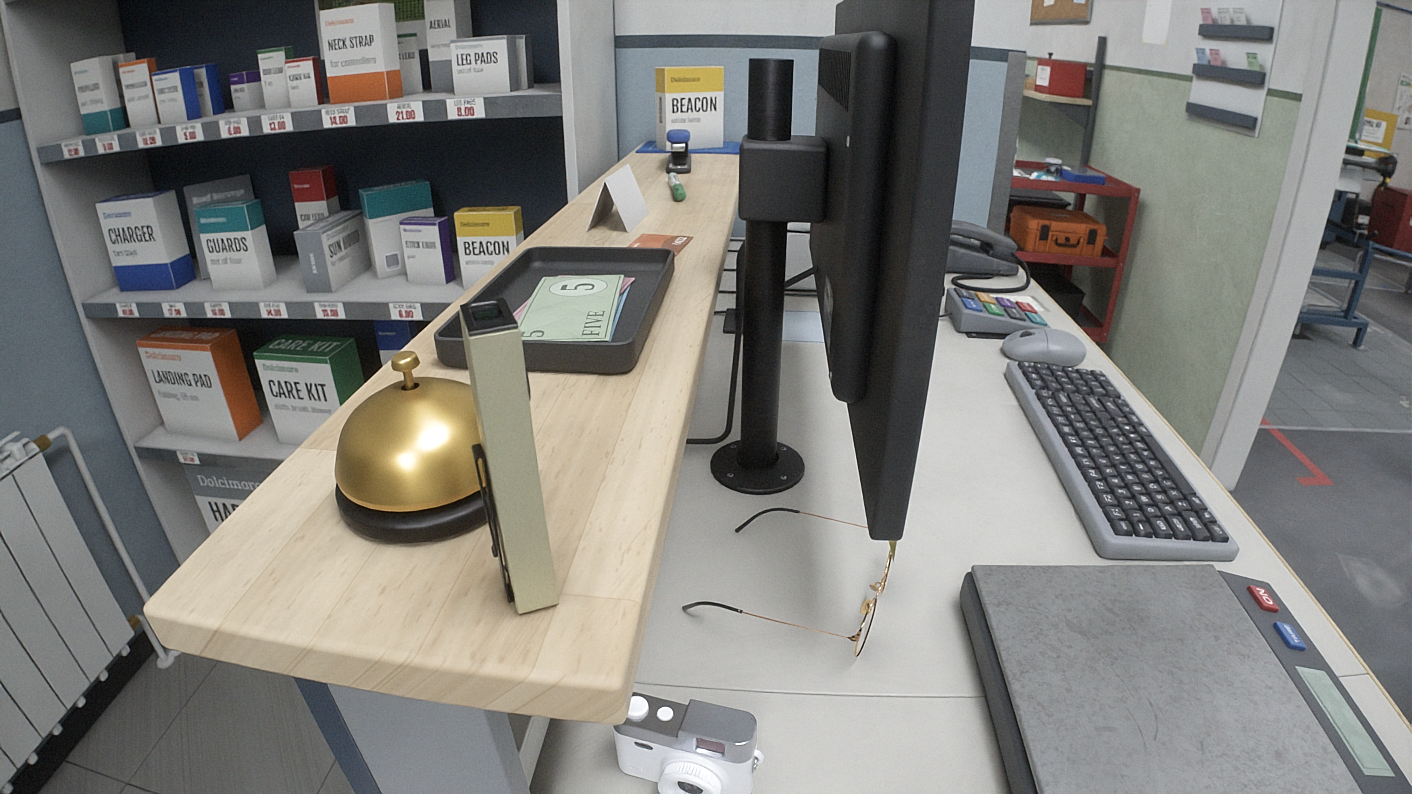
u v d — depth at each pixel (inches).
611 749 15.49
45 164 43.62
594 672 8.84
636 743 14.27
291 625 9.24
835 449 27.28
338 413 14.83
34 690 41.51
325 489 12.27
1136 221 104.89
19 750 39.31
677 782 13.92
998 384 32.29
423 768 11.55
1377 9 59.29
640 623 10.08
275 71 44.13
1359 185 117.39
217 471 58.29
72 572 46.36
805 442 27.73
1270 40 68.17
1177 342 92.76
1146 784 12.47
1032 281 46.28
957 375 33.11
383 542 11.02
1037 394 29.50
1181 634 16.10
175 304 47.88
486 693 9.02
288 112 40.65
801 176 20.06
